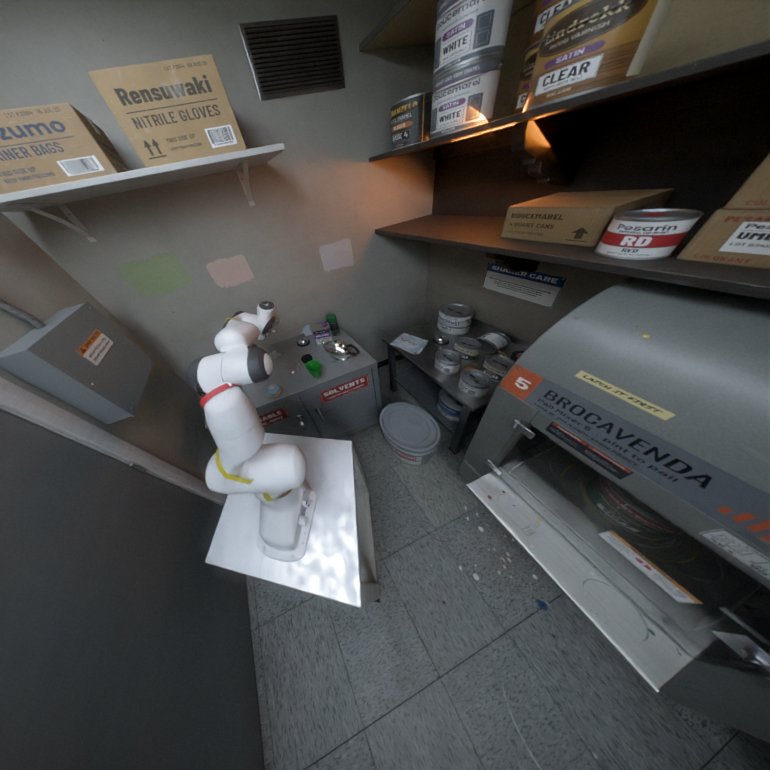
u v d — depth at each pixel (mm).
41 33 630
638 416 471
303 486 679
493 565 974
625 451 492
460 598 918
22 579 441
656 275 478
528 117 540
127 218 910
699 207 603
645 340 487
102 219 887
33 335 643
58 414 632
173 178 802
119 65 701
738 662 437
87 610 506
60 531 528
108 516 641
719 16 485
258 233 1100
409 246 1430
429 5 685
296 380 1180
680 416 429
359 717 755
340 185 1099
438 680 783
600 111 660
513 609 874
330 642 888
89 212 864
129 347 941
